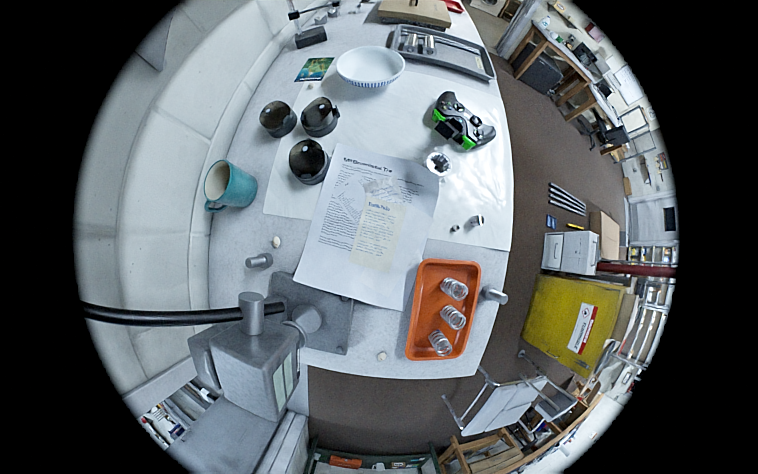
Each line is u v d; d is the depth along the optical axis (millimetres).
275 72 358
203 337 117
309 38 332
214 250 340
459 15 381
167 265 210
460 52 363
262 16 192
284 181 345
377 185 345
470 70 334
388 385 1201
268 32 260
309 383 1195
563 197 1242
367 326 337
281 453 598
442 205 345
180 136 190
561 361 634
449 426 1176
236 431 604
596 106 681
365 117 351
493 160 348
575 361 508
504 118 351
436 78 357
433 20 316
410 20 342
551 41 470
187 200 257
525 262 1243
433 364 335
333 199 344
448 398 1195
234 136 350
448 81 358
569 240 934
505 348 1215
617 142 706
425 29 341
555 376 1191
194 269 293
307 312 298
